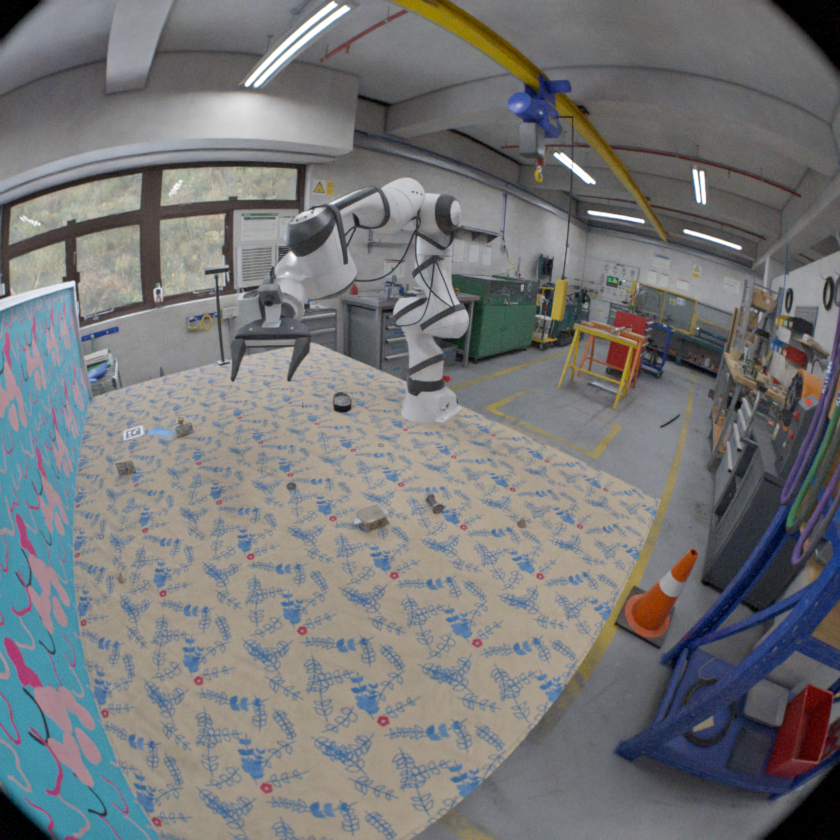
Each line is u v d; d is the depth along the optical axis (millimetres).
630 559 626
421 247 943
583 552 658
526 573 615
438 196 799
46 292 561
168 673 348
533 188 4983
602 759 645
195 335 2564
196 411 1137
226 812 172
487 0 867
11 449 316
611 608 518
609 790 510
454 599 563
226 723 306
